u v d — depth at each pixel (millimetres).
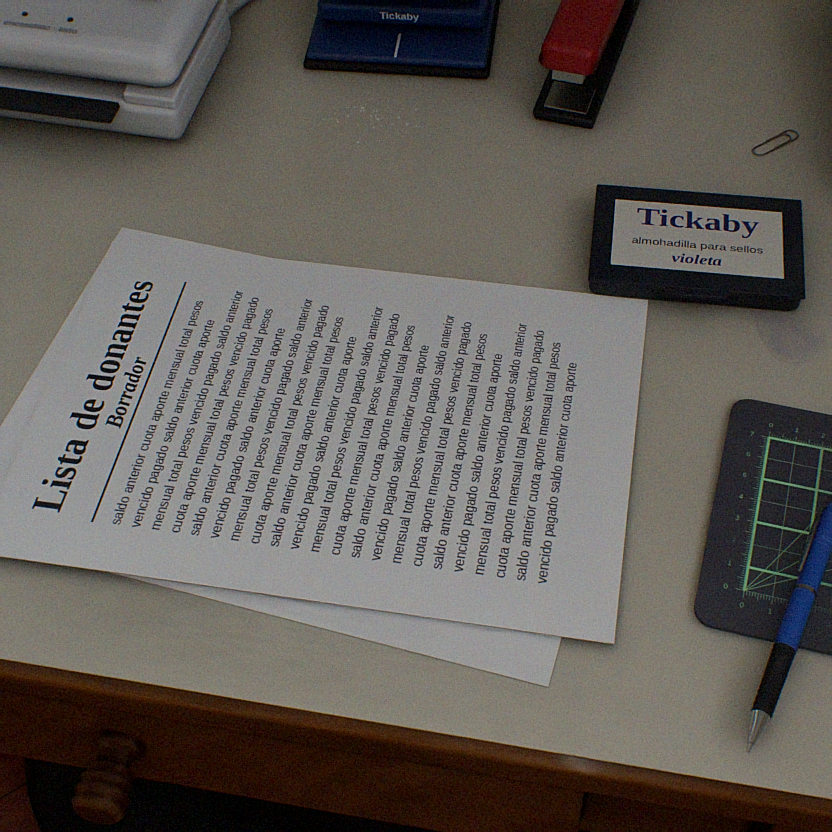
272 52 874
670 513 653
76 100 803
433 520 649
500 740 585
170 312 737
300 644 616
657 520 651
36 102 803
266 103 843
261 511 655
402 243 767
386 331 725
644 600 625
